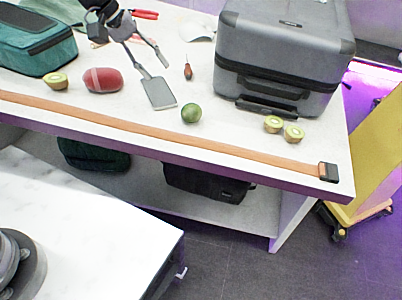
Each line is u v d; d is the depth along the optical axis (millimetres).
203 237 1080
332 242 1168
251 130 683
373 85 2115
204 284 968
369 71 2194
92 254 574
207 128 660
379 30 2250
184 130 642
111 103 657
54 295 516
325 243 1159
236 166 600
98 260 569
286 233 913
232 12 589
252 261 1053
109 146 612
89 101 649
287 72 640
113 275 556
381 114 847
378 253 1173
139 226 632
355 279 1080
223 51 627
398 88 783
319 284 1042
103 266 563
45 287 521
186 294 937
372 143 899
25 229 582
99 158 929
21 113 588
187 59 842
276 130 670
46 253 560
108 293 534
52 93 644
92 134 588
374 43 2305
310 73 633
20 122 598
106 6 426
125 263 575
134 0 1040
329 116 781
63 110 610
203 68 825
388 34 2263
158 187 1007
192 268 996
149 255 594
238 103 706
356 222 1100
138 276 563
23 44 605
